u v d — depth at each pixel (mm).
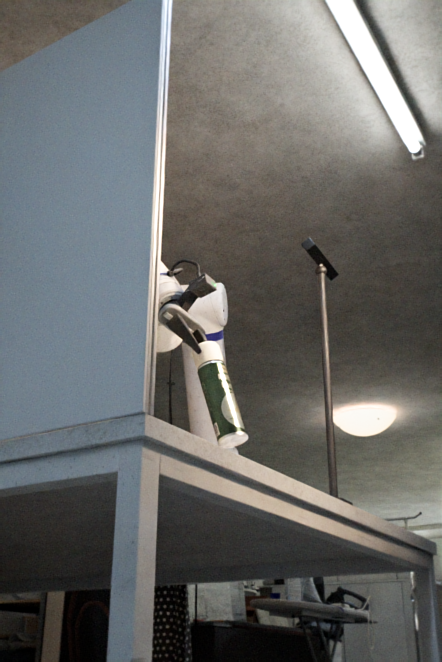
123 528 989
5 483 1140
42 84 1449
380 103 2211
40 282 1239
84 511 1508
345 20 1837
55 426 1102
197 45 2014
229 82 2140
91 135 1304
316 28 1956
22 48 2031
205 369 1416
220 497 1175
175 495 1359
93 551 2024
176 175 2546
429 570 1958
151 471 1025
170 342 1723
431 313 3501
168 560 2174
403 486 6772
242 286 3277
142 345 1063
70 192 1280
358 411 4713
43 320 1201
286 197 2656
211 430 2292
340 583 6519
